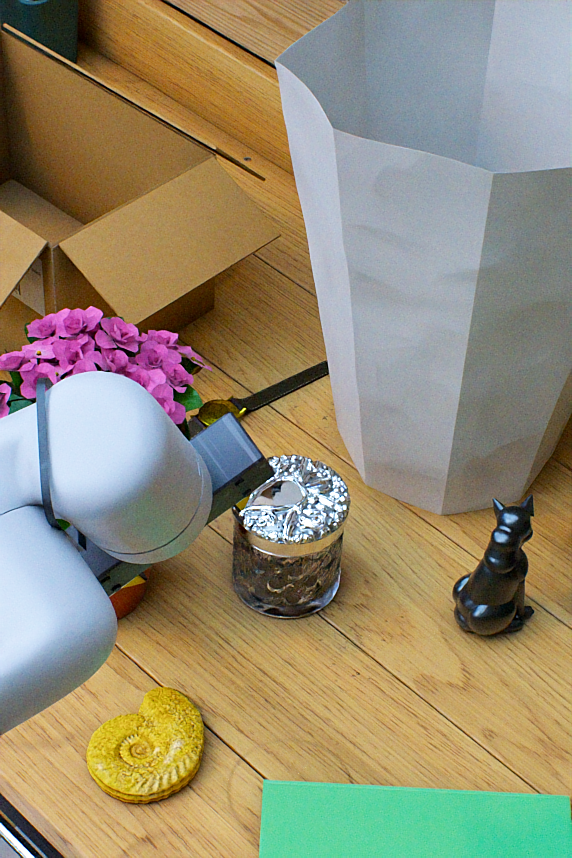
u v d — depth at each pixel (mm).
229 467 1013
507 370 1426
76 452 871
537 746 1386
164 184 1593
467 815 1325
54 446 874
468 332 1379
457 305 1362
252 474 1023
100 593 879
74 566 877
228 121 1963
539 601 1495
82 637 859
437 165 1271
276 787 1336
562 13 1476
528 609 1477
